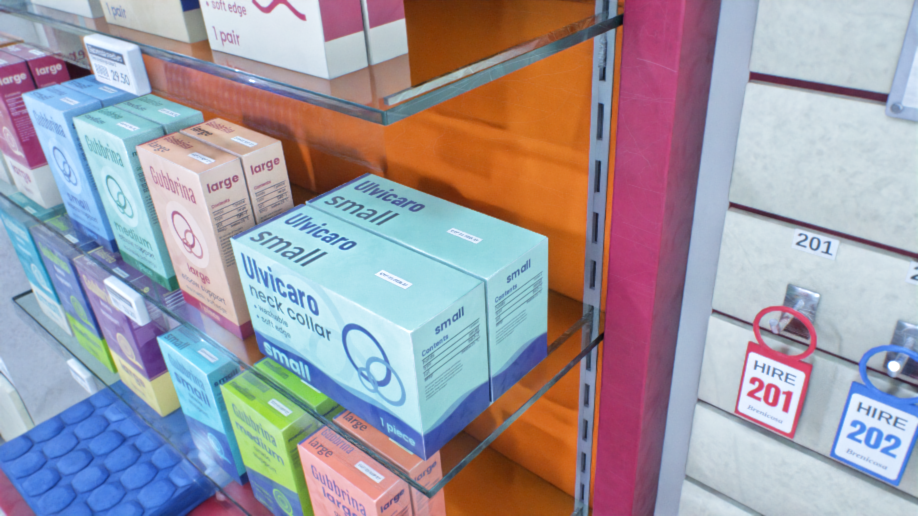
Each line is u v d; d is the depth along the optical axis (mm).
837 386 546
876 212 472
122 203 724
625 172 545
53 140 785
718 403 631
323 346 557
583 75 578
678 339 659
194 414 879
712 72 528
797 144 487
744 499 660
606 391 666
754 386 562
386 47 428
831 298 519
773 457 617
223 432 830
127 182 689
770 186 513
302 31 402
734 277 565
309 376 599
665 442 729
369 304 494
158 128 675
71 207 848
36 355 1611
